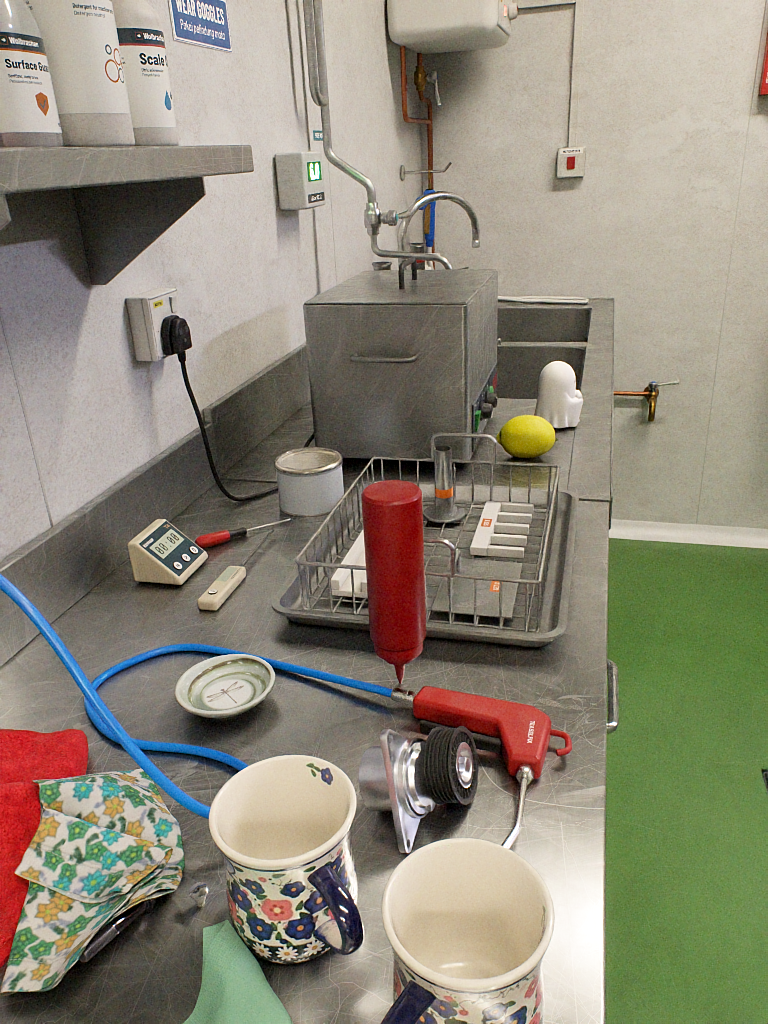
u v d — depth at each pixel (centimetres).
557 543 107.6
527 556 104.6
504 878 49.2
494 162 266.8
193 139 124.2
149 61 88.1
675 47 242.5
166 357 120.0
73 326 98.7
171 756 72.9
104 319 104.7
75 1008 52.0
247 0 139.5
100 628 93.5
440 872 49.9
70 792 63.8
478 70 257.4
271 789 57.5
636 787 187.3
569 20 246.3
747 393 276.4
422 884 49.4
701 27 239.1
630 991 143.5
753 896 160.0
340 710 77.7
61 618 96.0
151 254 114.5
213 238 132.1
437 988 42.2
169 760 72.4
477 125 263.7
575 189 264.1
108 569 105.1
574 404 148.8
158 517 116.4
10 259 87.9
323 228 182.6
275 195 155.4
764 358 270.7
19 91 70.3
